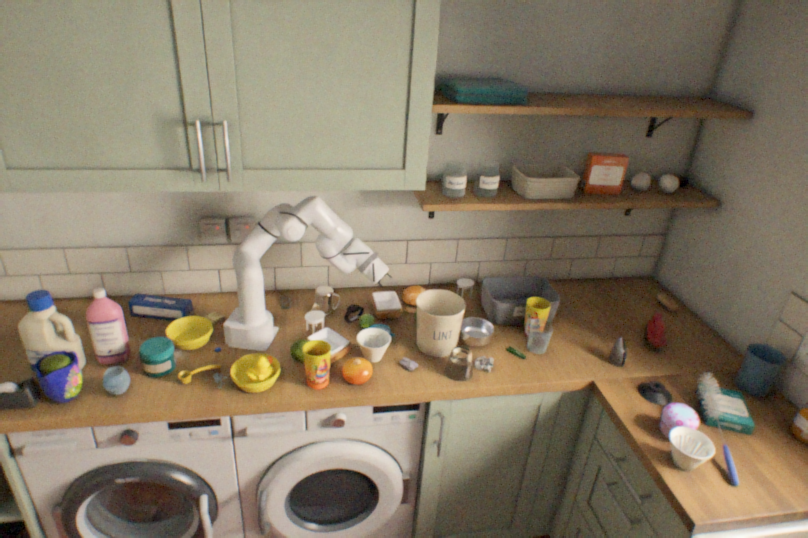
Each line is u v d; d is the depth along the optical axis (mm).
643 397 1656
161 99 1411
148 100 1407
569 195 1880
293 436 1687
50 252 1853
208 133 1463
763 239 1786
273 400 1555
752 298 1837
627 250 2262
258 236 1748
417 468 1853
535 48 1811
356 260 1768
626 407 1616
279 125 1493
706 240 2039
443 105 1617
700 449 1428
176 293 2006
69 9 1283
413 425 1752
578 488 1880
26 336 1521
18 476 1566
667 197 1958
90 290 1943
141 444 1594
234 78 1409
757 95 1793
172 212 1868
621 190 1995
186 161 1497
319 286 2095
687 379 1748
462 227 2088
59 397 1468
